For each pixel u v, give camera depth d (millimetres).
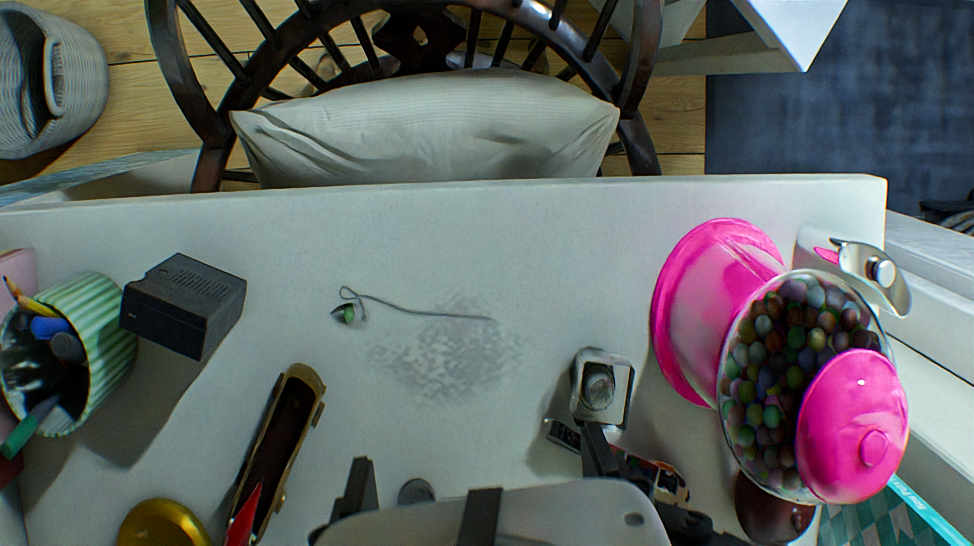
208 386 673
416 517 192
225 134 752
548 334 680
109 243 648
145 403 673
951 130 1473
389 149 727
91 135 1404
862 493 423
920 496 615
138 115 1403
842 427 414
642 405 695
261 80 746
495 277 669
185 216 648
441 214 658
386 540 183
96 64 1306
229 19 1384
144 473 685
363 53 1407
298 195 650
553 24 736
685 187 664
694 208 667
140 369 668
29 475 680
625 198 663
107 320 602
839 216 675
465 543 170
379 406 683
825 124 1459
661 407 696
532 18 747
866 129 1465
